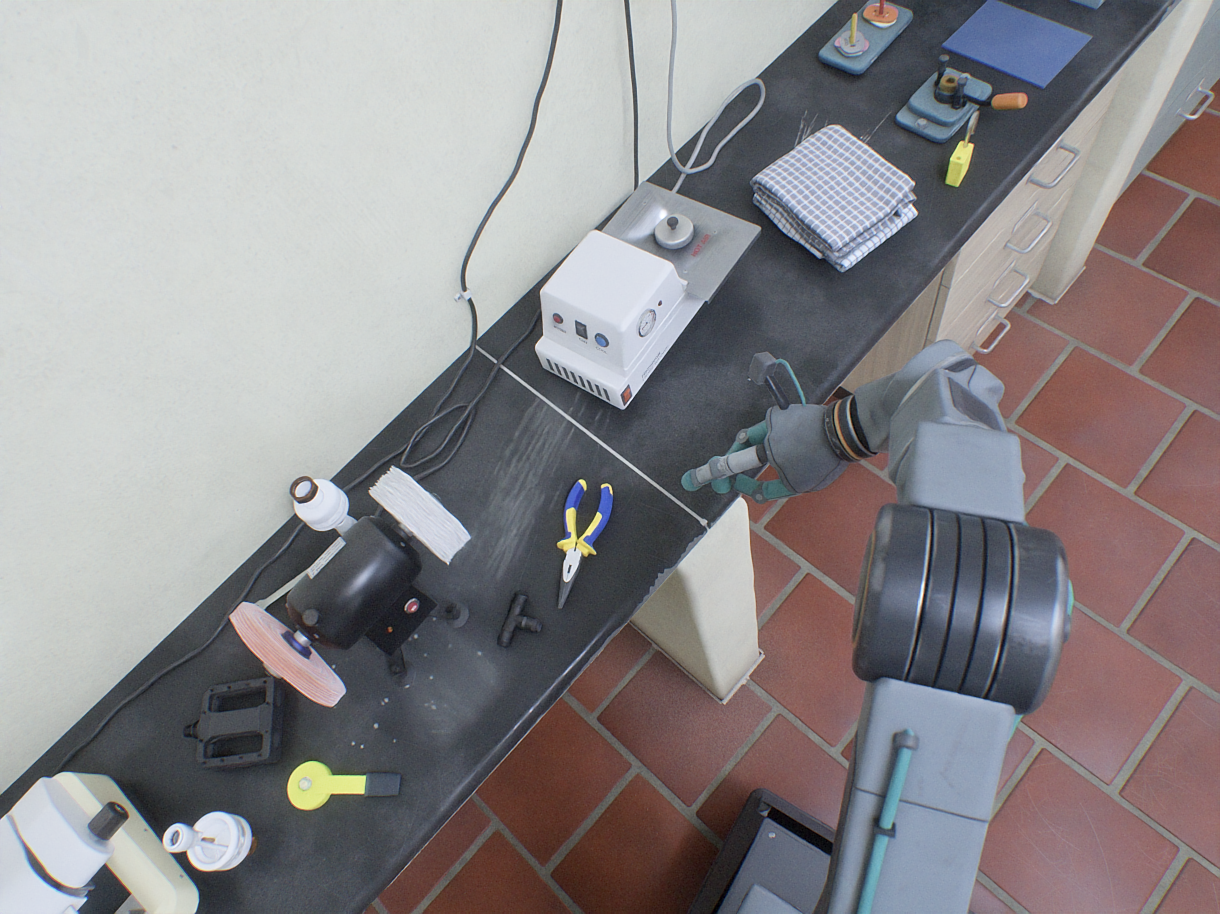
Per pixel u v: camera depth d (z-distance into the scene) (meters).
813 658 1.703
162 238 0.775
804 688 1.680
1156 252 1.982
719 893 1.331
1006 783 1.541
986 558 0.428
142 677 1.055
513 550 1.045
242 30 0.723
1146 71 1.427
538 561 1.033
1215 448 1.749
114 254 0.750
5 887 0.812
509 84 0.978
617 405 1.087
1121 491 1.746
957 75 1.240
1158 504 1.718
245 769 0.978
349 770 0.956
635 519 1.035
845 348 1.091
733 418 1.074
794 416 0.801
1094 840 1.475
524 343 1.185
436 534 0.910
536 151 1.075
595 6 1.007
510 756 1.720
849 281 1.137
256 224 0.839
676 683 1.729
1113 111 1.522
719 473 0.831
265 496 1.066
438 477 1.111
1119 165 1.603
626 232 1.125
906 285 1.118
